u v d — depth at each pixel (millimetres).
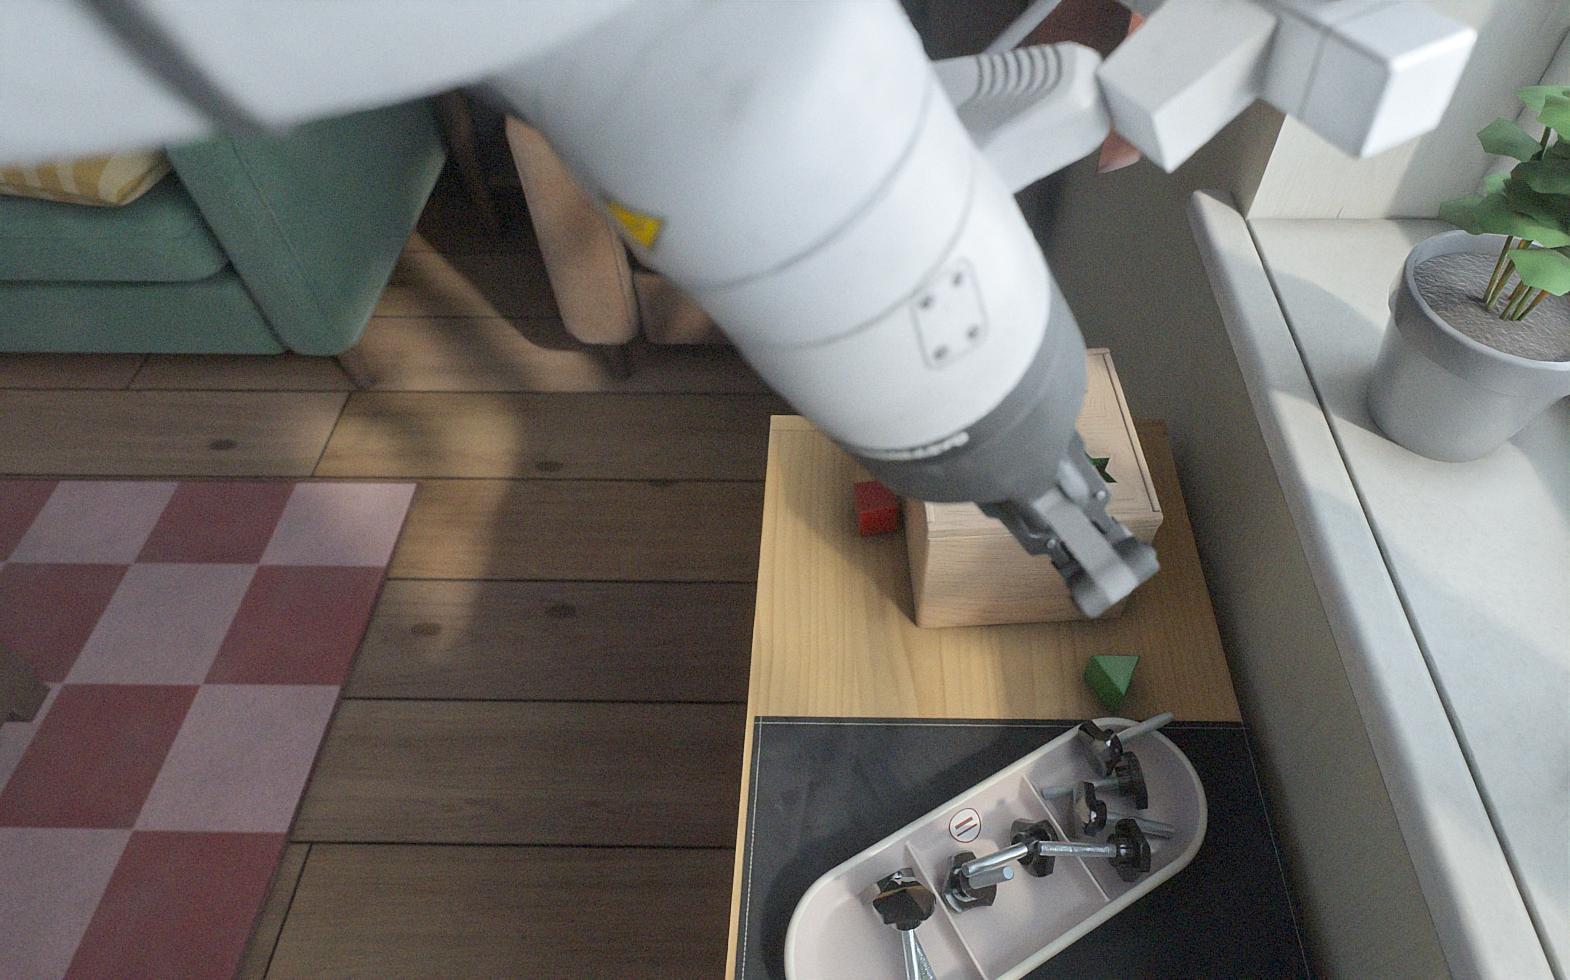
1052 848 609
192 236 1444
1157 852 642
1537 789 470
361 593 1497
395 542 1558
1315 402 635
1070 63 246
